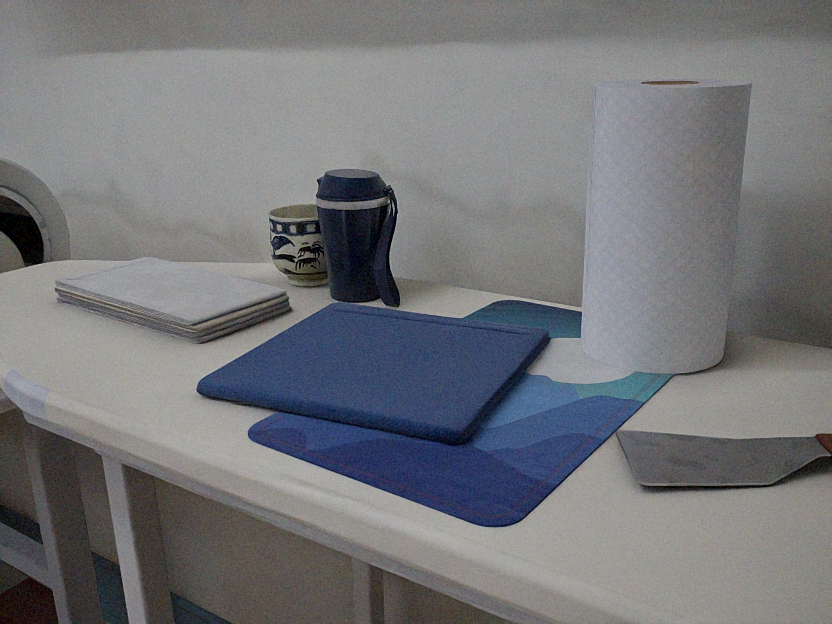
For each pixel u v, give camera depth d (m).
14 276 1.026
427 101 0.947
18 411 1.252
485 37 0.883
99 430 0.640
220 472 0.566
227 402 0.650
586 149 0.854
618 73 0.814
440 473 0.532
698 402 0.628
